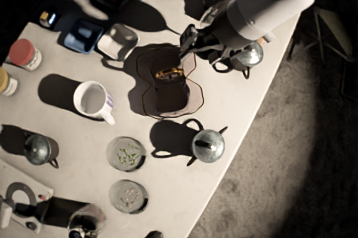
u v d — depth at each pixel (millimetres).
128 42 724
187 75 696
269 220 1445
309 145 1492
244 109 729
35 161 604
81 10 727
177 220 696
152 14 736
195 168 709
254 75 738
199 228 1421
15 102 695
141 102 715
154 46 729
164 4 741
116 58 696
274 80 1510
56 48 714
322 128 1506
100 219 616
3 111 691
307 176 1477
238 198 1446
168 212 696
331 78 1537
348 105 1528
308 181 1475
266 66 742
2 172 643
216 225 1427
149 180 701
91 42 718
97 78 714
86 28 719
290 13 325
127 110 711
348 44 1113
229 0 672
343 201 1479
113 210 689
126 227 687
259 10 341
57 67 710
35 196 645
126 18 731
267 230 1439
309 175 1478
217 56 541
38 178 683
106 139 703
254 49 632
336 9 1588
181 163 708
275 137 1483
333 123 1513
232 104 728
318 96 1520
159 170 704
